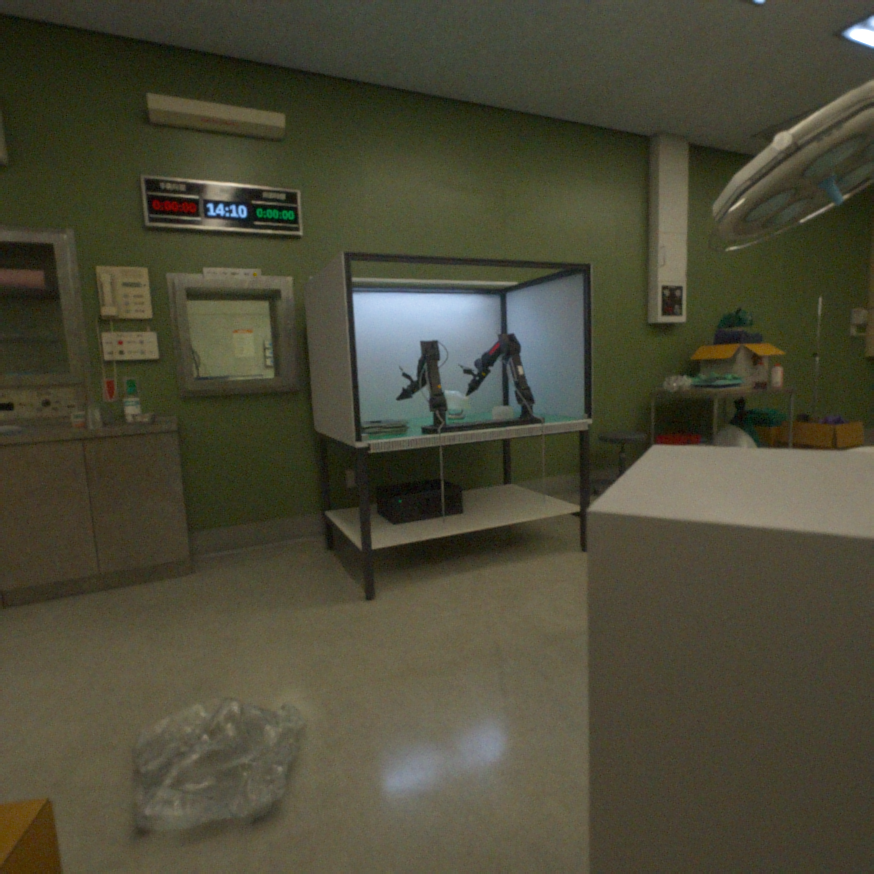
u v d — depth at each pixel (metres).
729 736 0.524
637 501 0.590
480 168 3.524
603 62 3.059
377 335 3.110
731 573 0.504
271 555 3.022
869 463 0.734
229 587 2.587
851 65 3.211
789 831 0.508
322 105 3.067
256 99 2.920
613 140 3.956
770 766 0.509
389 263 3.326
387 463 3.450
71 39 2.556
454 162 3.443
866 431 5.731
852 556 0.454
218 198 2.842
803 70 3.243
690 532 0.517
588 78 3.225
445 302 3.264
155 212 2.726
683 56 3.035
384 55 2.897
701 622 0.523
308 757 1.414
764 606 0.493
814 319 5.171
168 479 2.637
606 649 0.576
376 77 3.110
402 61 2.961
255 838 1.173
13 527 2.391
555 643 1.935
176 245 2.826
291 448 3.183
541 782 1.295
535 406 3.219
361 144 3.182
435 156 3.385
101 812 1.263
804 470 0.708
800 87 3.449
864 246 5.397
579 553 2.836
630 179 4.059
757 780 0.516
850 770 0.476
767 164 2.008
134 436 2.557
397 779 1.325
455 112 3.413
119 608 2.403
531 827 1.170
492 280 3.643
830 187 2.179
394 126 3.255
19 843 0.700
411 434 2.441
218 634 2.117
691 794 0.550
